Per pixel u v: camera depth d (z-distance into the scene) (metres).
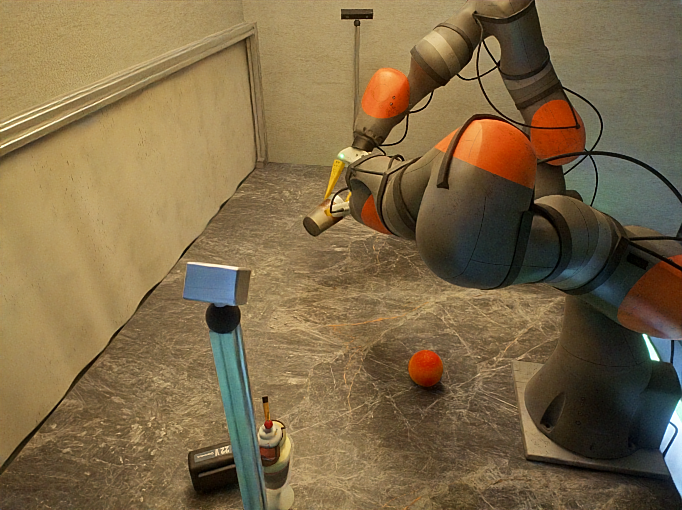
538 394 1.032
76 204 1.102
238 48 1.943
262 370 1.185
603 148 2.096
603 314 0.907
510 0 1.232
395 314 1.362
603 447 0.950
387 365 1.198
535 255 0.651
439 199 0.615
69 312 1.115
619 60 1.907
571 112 1.396
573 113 1.385
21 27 0.950
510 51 1.323
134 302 1.375
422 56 1.318
